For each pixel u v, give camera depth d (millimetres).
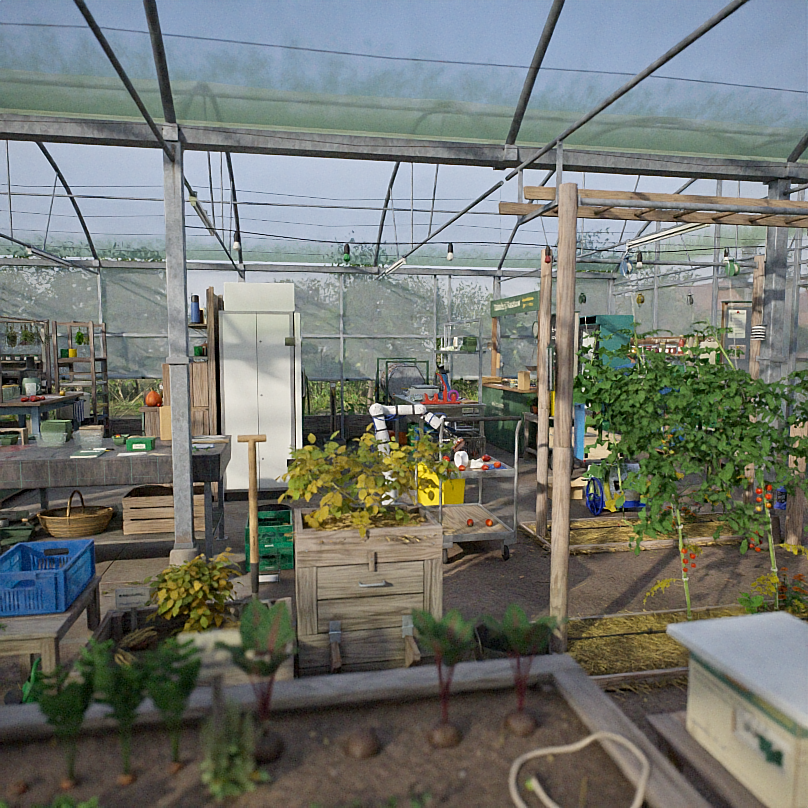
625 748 1140
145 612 2842
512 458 8386
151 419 5824
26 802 1071
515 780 1129
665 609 3389
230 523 5262
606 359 9780
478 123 3856
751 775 1182
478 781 1120
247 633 1224
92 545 2754
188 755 1198
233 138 3662
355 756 1186
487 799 1082
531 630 1210
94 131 3527
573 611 3499
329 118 3714
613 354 2767
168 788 1109
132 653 2623
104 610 3513
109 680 1089
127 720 1112
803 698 1082
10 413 6588
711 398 3007
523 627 1204
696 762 1263
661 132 4051
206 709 1277
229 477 5984
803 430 4445
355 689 1337
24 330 7064
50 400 6869
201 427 5912
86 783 1123
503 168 4135
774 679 1144
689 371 4975
